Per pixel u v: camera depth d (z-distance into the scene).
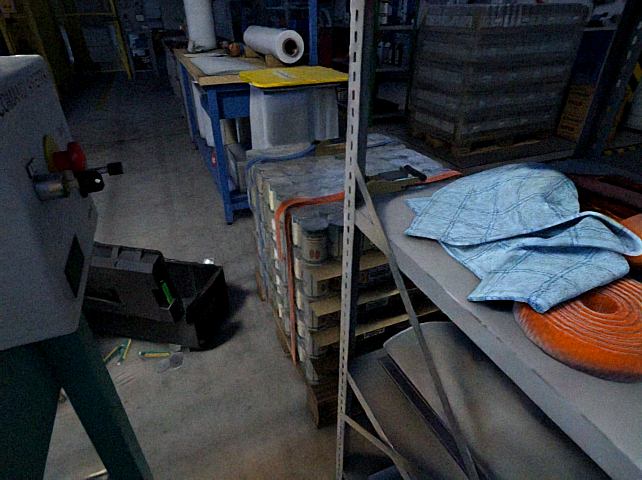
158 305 1.285
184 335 1.514
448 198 0.649
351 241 0.671
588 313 0.369
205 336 1.620
